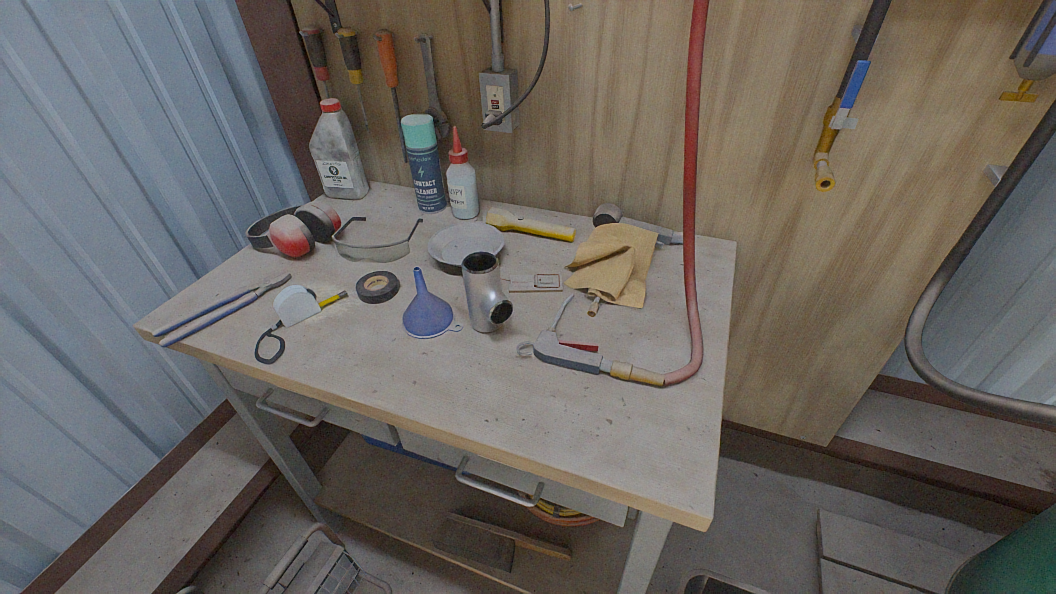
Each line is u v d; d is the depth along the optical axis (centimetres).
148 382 107.8
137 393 107.5
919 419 123.7
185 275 110.5
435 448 77.9
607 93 86.0
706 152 86.2
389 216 106.4
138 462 109.6
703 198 91.9
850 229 85.5
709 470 57.4
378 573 132.6
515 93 90.9
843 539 125.4
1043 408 53.1
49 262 86.2
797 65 73.0
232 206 118.0
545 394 67.0
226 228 117.9
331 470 133.3
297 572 113.2
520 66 88.7
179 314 82.8
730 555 133.2
